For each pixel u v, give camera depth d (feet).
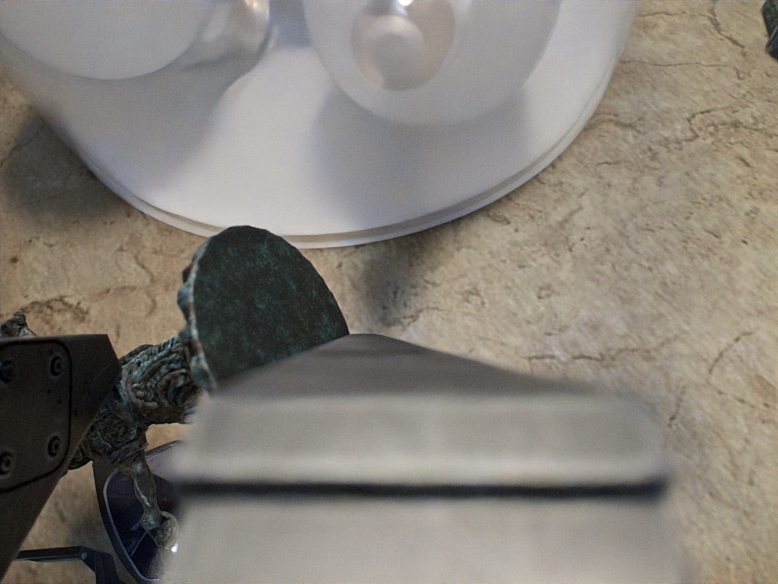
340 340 0.304
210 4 0.715
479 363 0.171
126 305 0.689
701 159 0.743
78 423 0.363
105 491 0.566
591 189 0.730
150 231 0.742
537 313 0.648
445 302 0.663
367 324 0.656
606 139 0.770
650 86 0.814
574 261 0.679
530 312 0.650
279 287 0.381
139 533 0.535
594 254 0.682
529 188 0.737
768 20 0.853
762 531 0.523
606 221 0.704
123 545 0.530
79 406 0.364
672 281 0.657
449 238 0.707
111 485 0.570
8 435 0.298
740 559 0.513
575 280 0.666
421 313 0.658
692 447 0.565
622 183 0.731
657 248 0.680
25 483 0.310
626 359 0.615
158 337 0.665
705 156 0.745
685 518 0.533
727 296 0.643
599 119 0.788
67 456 0.350
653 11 0.895
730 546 0.519
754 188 0.714
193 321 0.302
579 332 0.634
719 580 0.506
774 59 0.826
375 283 0.682
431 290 0.672
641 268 0.668
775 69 0.816
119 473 0.578
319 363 0.173
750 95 0.793
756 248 0.672
